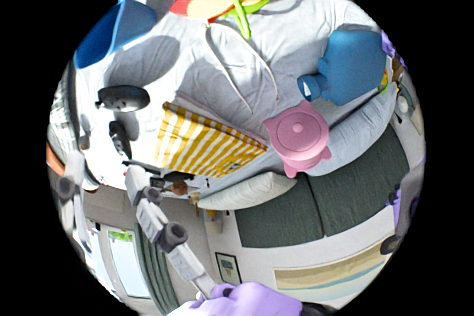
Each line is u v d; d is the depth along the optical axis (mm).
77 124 85
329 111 265
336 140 291
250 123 264
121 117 156
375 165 353
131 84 117
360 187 414
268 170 569
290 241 650
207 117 203
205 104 198
